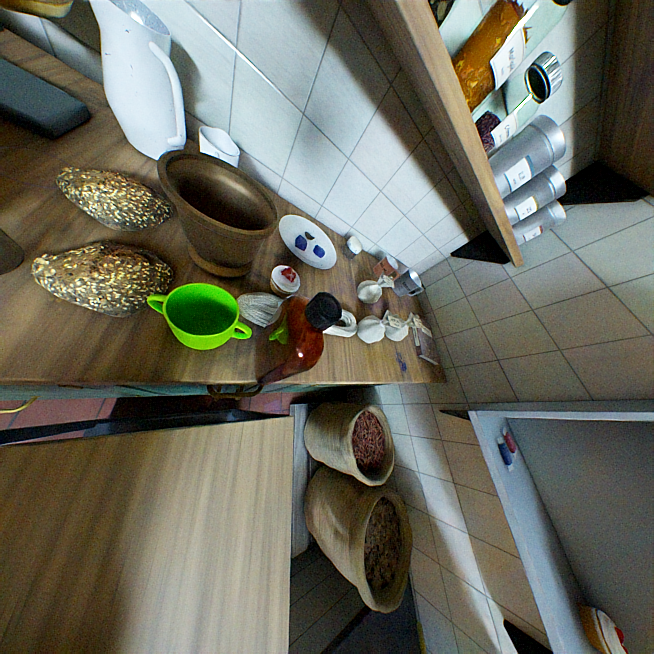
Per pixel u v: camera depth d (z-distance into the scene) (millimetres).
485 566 536
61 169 228
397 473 836
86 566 130
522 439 517
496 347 617
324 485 815
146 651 131
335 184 516
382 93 359
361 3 270
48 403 595
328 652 484
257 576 182
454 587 586
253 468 217
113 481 153
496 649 483
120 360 195
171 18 270
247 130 399
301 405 1050
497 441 432
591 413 289
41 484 132
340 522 647
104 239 228
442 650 577
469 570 564
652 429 361
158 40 218
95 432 549
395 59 321
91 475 148
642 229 417
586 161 487
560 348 496
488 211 435
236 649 156
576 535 412
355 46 306
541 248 565
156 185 300
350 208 586
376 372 461
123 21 196
